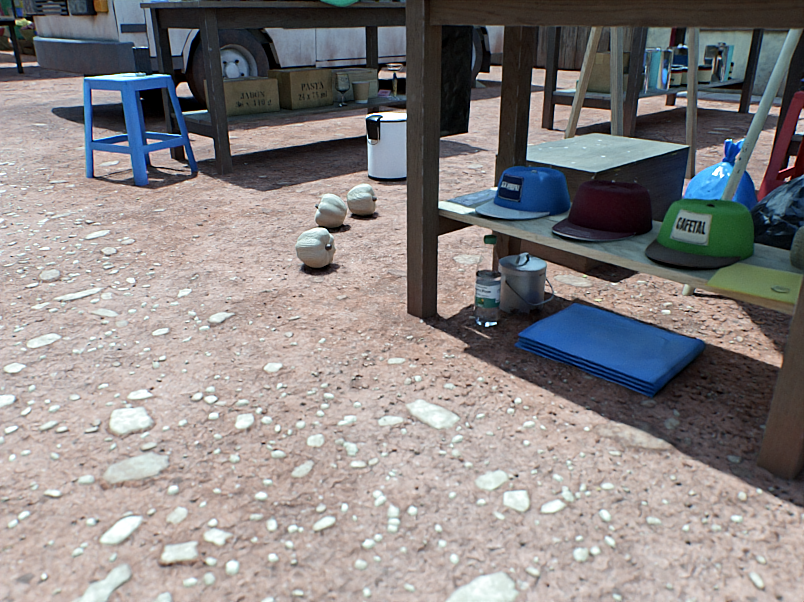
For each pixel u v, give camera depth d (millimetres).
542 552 953
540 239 1397
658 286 1865
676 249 1261
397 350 1527
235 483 1096
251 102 3354
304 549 962
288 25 3193
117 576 906
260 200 2748
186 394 1357
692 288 1799
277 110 3461
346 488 1081
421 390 1360
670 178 2164
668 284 1878
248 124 4623
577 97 2992
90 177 3114
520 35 1615
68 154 3682
